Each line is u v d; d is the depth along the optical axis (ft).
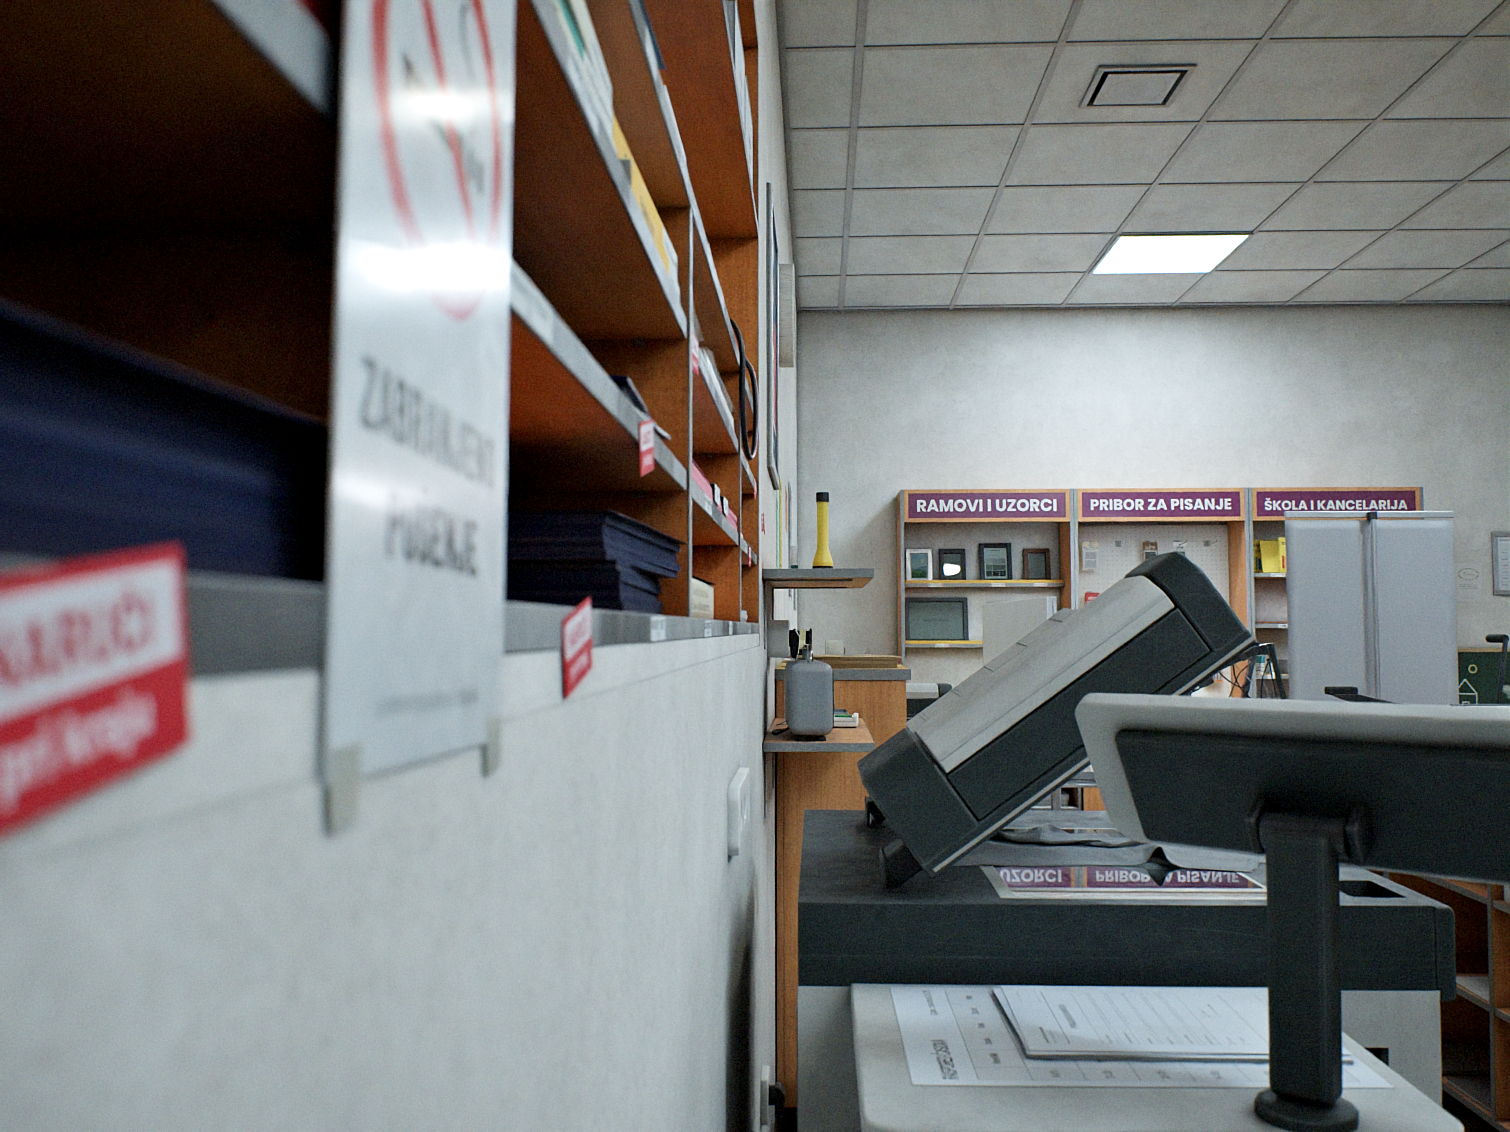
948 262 19.167
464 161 1.223
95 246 1.206
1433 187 15.780
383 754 0.990
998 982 4.535
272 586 0.799
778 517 11.380
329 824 0.891
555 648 1.670
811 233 17.757
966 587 21.646
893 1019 4.126
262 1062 0.778
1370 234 17.706
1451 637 14.017
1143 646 4.607
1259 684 21.286
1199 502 20.573
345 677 0.910
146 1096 0.642
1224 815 3.577
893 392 21.945
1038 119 13.740
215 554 0.796
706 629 3.926
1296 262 19.098
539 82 1.846
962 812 4.608
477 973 1.276
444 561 1.155
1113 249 18.367
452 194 1.183
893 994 4.402
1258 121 13.722
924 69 12.508
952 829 4.607
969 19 11.465
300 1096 0.835
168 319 1.197
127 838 0.627
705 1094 3.836
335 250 1.192
